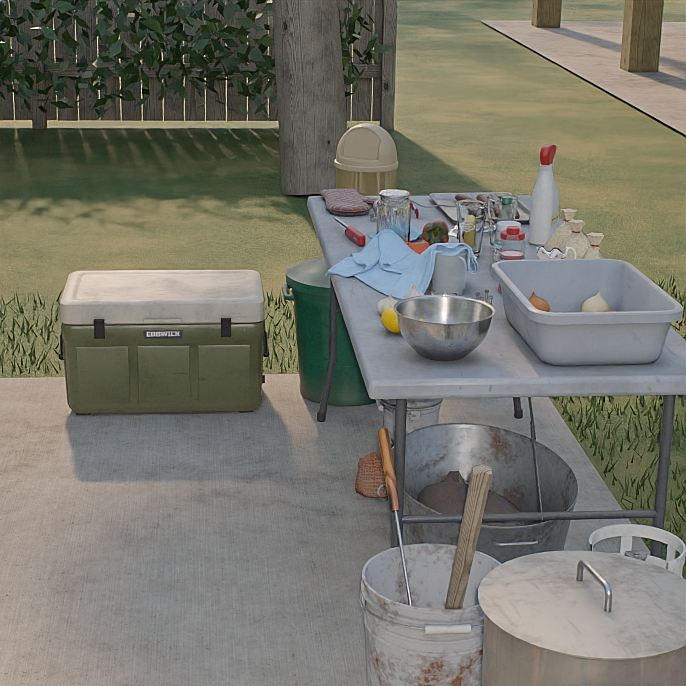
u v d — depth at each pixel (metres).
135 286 5.046
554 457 3.994
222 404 5.001
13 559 3.952
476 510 2.668
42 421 4.927
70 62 10.262
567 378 3.158
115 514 4.235
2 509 4.255
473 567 3.210
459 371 3.181
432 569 3.243
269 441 4.791
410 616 2.966
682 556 2.992
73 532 4.117
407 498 3.730
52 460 4.608
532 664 2.127
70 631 3.588
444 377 3.142
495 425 4.963
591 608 2.187
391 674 3.037
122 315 4.860
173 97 10.408
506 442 4.152
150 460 4.622
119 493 4.376
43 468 4.546
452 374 3.161
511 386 3.145
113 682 3.369
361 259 4.001
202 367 4.945
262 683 3.376
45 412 5.007
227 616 3.673
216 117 10.481
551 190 4.213
